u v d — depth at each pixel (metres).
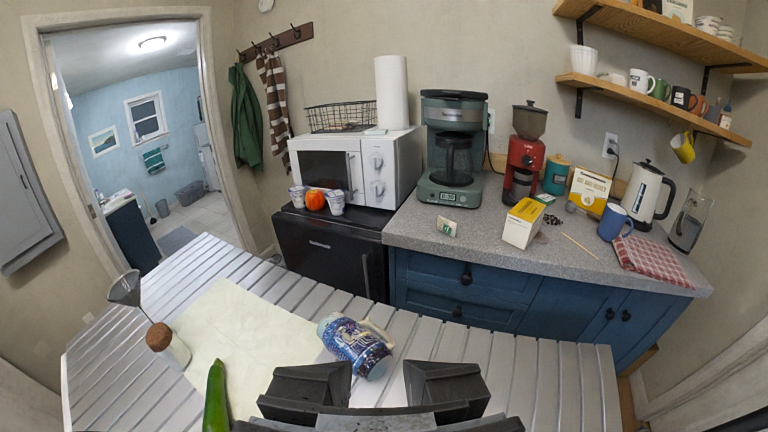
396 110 0.789
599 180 0.552
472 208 0.675
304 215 0.874
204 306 0.513
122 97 1.827
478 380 0.077
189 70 2.778
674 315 0.295
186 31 1.465
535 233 0.523
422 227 0.603
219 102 1.243
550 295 0.510
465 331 0.447
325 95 1.132
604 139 0.646
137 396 0.237
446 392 0.074
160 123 2.666
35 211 0.274
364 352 0.346
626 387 0.583
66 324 0.405
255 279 0.618
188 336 0.420
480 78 0.801
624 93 0.392
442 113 0.571
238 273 0.639
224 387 0.327
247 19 1.035
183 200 3.119
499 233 0.554
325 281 0.913
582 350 0.327
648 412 0.358
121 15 0.408
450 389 0.075
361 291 0.843
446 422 0.064
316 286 0.595
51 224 0.356
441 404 0.065
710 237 0.322
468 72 0.809
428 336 0.448
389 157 0.717
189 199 3.215
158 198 2.896
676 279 0.258
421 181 0.722
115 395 0.210
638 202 0.464
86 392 0.173
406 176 0.849
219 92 1.217
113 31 0.699
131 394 0.233
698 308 0.323
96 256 0.630
